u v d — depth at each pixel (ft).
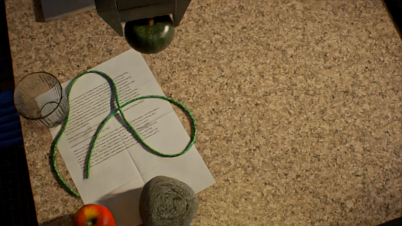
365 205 2.592
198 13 3.041
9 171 3.344
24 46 2.956
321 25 3.011
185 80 2.869
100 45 2.957
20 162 3.462
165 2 1.724
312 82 2.866
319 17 3.033
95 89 2.846
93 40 2.970
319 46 2.956
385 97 2.830
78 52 2.939
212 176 2.655
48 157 2.692
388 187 2.628
